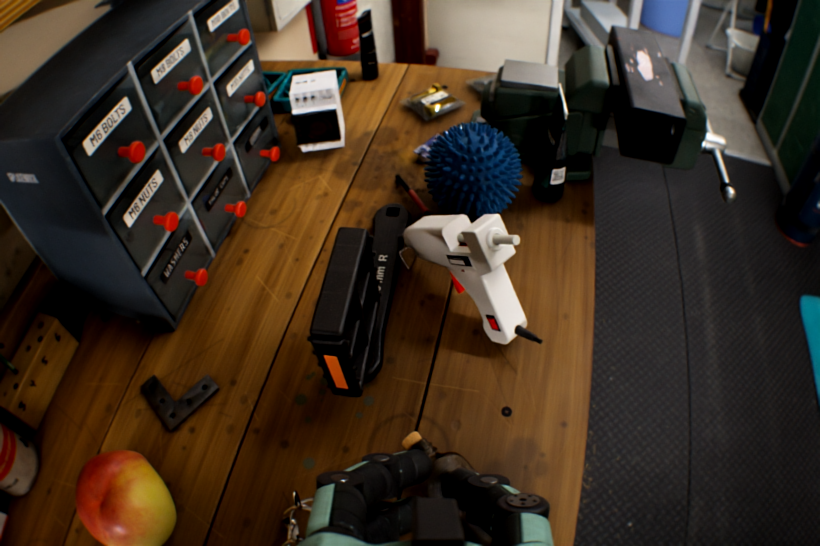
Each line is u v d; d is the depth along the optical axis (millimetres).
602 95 478
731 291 1513
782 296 1482
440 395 408
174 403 405
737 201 1781
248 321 461
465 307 459
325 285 324
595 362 1398
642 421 1272
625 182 1857
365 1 1593
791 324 1408
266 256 509
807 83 1532
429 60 2176
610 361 1396
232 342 447
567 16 2589
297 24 956
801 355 1331
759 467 1132
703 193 1812
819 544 941
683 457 1191
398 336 445
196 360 437
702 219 1724
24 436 383
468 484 264
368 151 604
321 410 404
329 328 304
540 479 358
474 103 660
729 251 1622
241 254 513
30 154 287
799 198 1518
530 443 377
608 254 1640
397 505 269
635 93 436
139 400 411
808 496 1041
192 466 374
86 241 365
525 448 375
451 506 144
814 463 1099
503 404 399
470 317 452
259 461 377
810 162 1420
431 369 431
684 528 1068
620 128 467
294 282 487
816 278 1517
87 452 378
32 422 381
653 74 461
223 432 393
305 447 385
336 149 610
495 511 227
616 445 1238
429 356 431
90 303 473
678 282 1552
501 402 401
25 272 429
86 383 422
